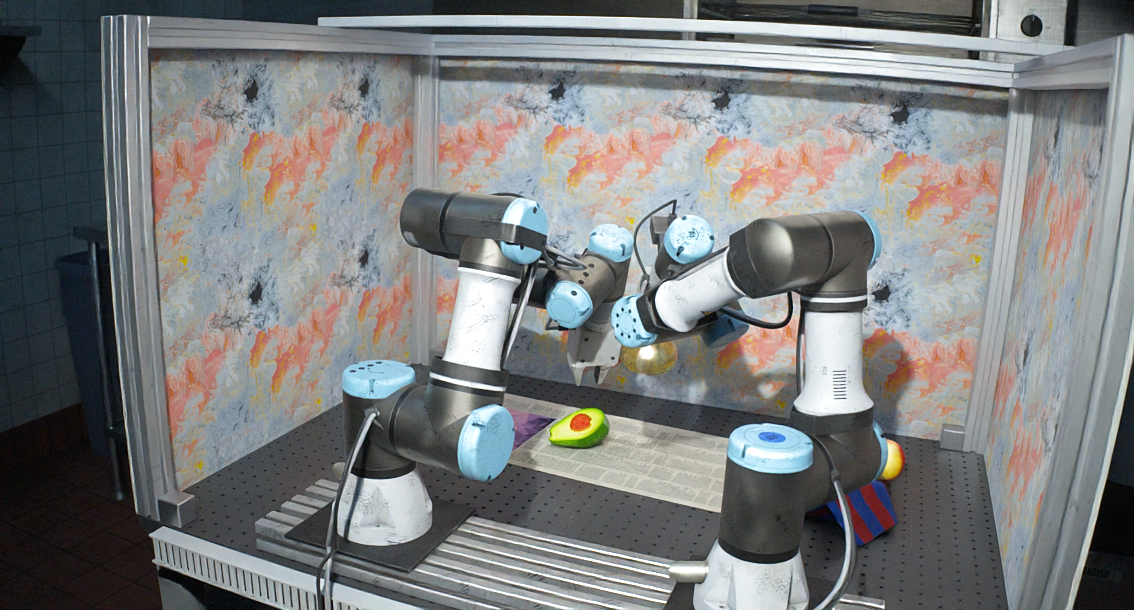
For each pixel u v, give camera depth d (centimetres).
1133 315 69.6
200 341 128.8
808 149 156.0
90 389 296.2
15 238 279.0
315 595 106.1
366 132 163.6
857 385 97.7
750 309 166.0
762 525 90.7
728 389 170.8
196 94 121.2
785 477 89.3
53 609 212.3
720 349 169.8
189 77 119.3
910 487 138.8
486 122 177.3
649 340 105.8
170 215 119.8
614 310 107.9
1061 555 76.6
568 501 132.7
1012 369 133.0
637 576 106.5
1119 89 66.5
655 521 126.8
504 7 266.4
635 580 103.9
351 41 149.8
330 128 152.9
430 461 102.5
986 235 147.7
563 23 129.9
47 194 289.0
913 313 155.2
